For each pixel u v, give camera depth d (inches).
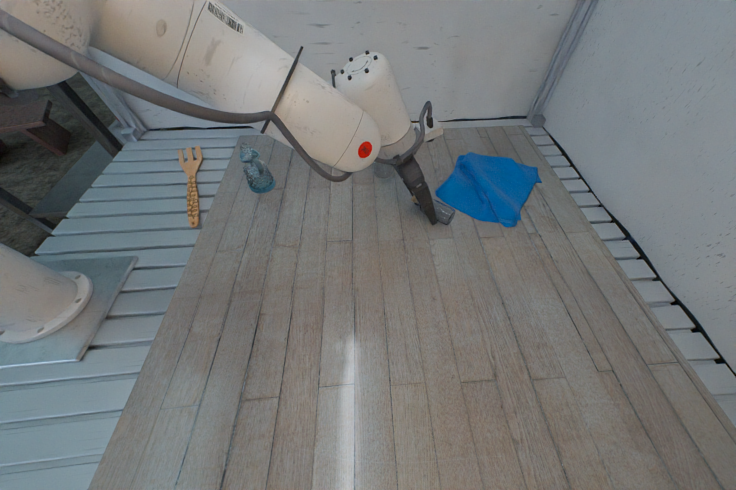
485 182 25.55
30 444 15.27
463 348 18.14
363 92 13.81
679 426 15.78
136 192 26.77
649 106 21.75
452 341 18.40
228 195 26.52
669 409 16.26
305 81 10.36
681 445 15.28
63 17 6.17
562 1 26.73
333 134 11.57
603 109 25.99
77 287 19.90
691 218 19.57
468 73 31.00
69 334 18.35
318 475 14.36
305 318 19.29
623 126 23.95
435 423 15.69
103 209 25.42
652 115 21.52
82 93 98.98
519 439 15.30
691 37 18.98
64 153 77.98
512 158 30.27
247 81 9.92
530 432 15.49
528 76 31.94
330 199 26.31
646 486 14.26
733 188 17.35
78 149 80.01
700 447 15.25
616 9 24.14
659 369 17.53
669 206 20.94
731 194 17.44
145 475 14.40
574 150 29.75
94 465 14.72
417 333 18.70
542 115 33.77
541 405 16.27
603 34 25.47
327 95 10.82
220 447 15.04
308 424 15.63
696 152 19.04
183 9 8.51
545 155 30.95
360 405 16.18
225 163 29.52
